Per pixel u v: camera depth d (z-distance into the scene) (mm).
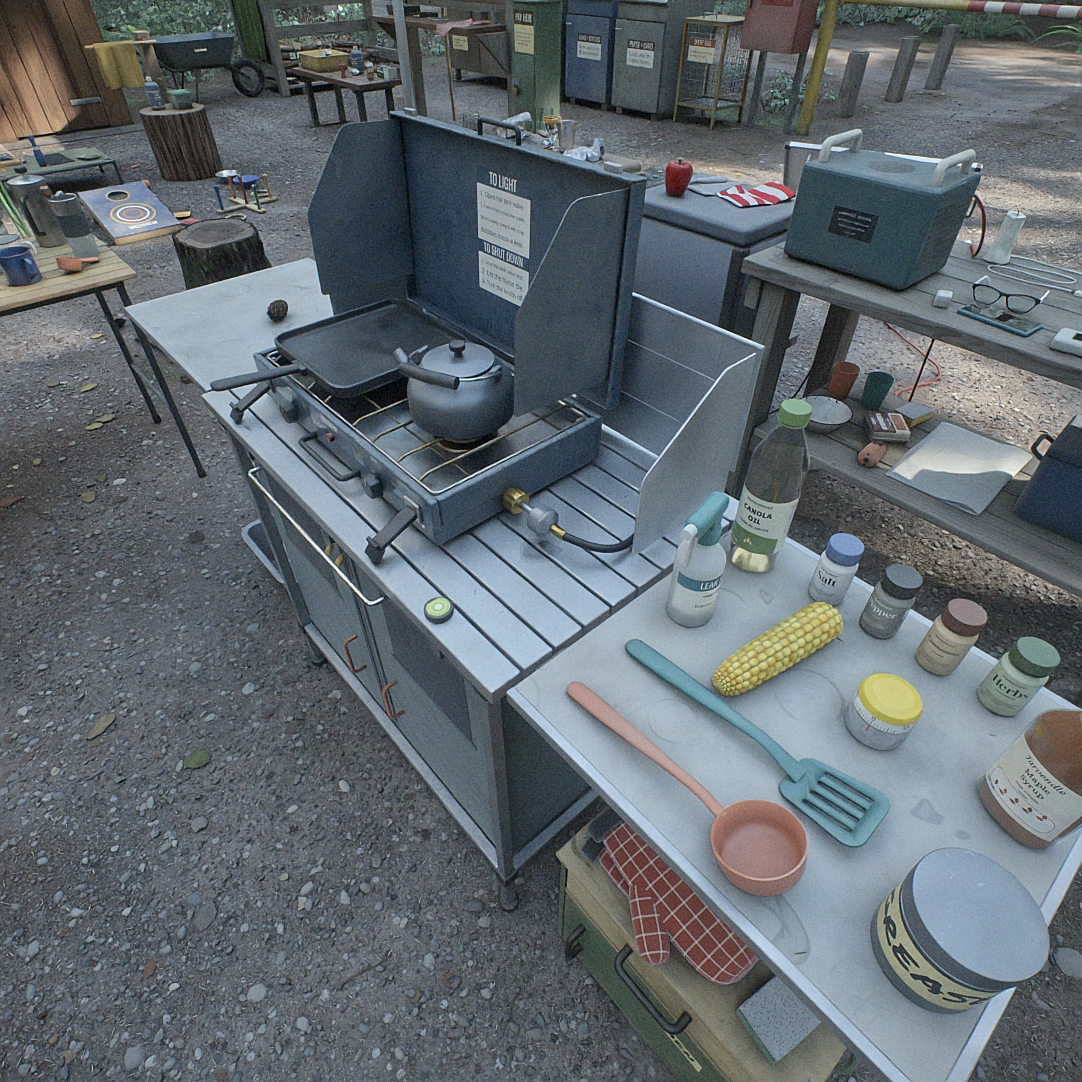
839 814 637
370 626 1205
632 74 6475
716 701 725
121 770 1552
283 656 1789
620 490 1026
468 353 961
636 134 6182
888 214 1493
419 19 4883
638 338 993
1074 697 1672
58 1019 1202
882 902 575
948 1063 511
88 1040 1178
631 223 845
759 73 6091
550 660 793
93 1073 1143
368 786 1517
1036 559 1575
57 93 6087
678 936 892
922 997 527
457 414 930
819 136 6077
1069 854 624
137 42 4976
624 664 787
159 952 1275
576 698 742
